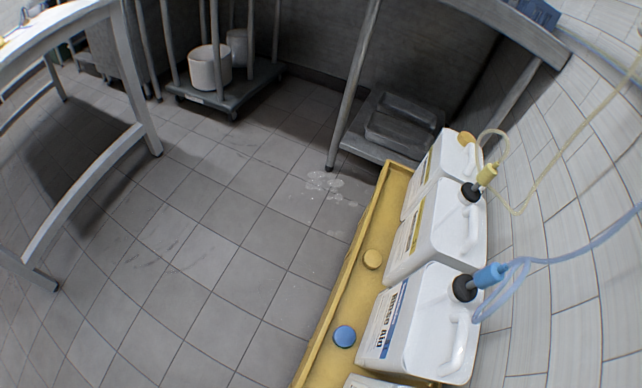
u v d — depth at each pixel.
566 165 0.371
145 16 0.866
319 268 0.889
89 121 1.066
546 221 0.392
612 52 0.233
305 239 0.945
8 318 0.360
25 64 0.249
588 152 0.309
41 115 1.008
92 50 1.001
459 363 0.245
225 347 0.665
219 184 1.010
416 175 0.717
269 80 1.310
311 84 1.583
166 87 1.132
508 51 0.806
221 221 0.917
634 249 0.164
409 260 0.469
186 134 1.137
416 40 1.106
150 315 0.653
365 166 1.225
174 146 1.079
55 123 0.999
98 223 0.771
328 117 1.398
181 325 0.667
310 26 1.249
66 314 0.526
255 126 1.251
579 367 0.174
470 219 0.392
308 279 0.858
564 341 0.227
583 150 0.325
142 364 0.549
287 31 1.316
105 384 0.453
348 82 0.786
